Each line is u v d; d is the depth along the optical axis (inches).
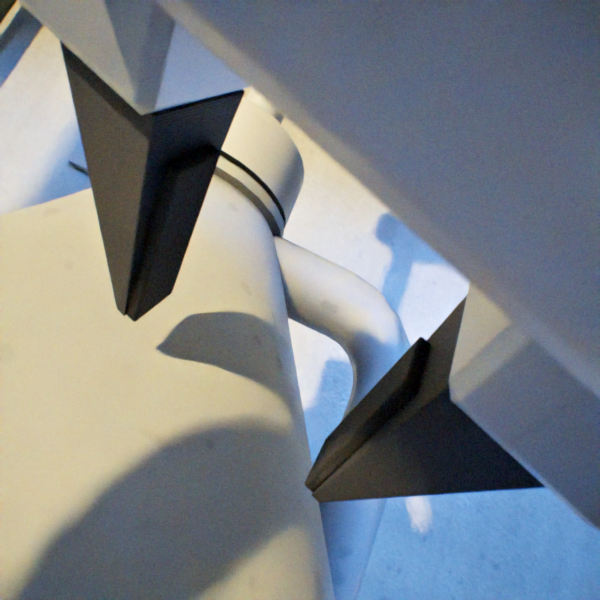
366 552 4.75
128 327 3.18
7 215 3.75
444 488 2.08
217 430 3.02
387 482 2.29
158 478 2.63
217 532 2.62
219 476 2.84
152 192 2.21
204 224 4.22
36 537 2.23
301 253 5.34
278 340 4.14
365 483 2.39
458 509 11.25
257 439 3.18
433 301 12.73
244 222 4.63
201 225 4.19
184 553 2.45
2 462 2.37
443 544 11.01
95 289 3.27
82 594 2.18
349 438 2.42
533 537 11.20
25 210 3.85
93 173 2.25
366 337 5.23
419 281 12.87
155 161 2.07
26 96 13.63
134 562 2.32
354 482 2.44
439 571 10.83
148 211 2.30
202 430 2.95
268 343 3.93
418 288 12.81
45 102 13.62
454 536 11.07
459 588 10.76
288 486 3.20
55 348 2.87
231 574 2.52
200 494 2.68
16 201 12.68
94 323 3.09
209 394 3.15
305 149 13.81
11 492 2.30
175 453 2.77
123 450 2.64
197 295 3.64
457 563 10.91
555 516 11.37
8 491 2.30
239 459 2.99
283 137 5.21
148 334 3.21
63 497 2.37
